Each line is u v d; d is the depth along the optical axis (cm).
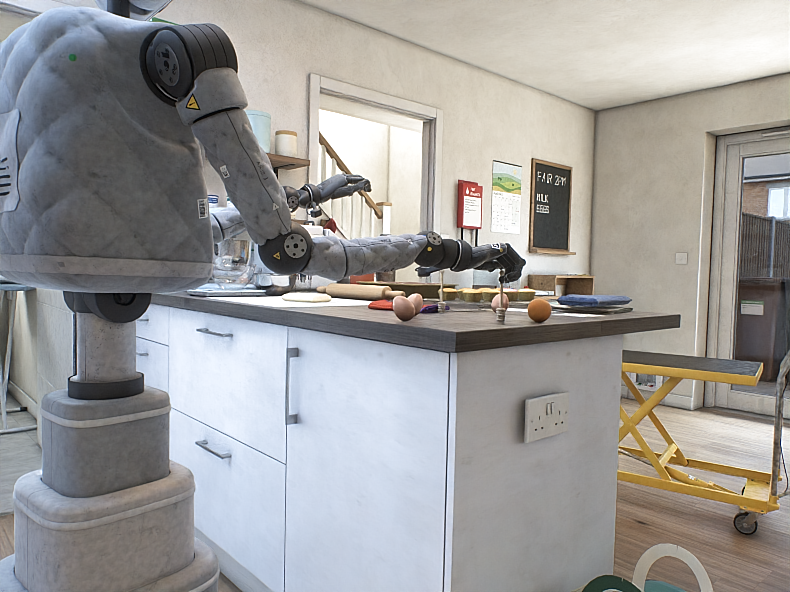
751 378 229.7
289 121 308.3
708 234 452.3
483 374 111.7
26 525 101.2
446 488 109.6
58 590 95.7
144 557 103.2
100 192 88.4
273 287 211.9
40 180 85.8
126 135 90.6
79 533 95.7
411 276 679.6
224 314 171.6
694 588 192.9
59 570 95.5
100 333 104.7
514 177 434.6
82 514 95.7
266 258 98.3
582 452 136.7
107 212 89.2
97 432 100.1
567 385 131.1
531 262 454.5
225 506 178.1
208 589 109.9
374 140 690.7
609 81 425.4
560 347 128.5
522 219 444.3
